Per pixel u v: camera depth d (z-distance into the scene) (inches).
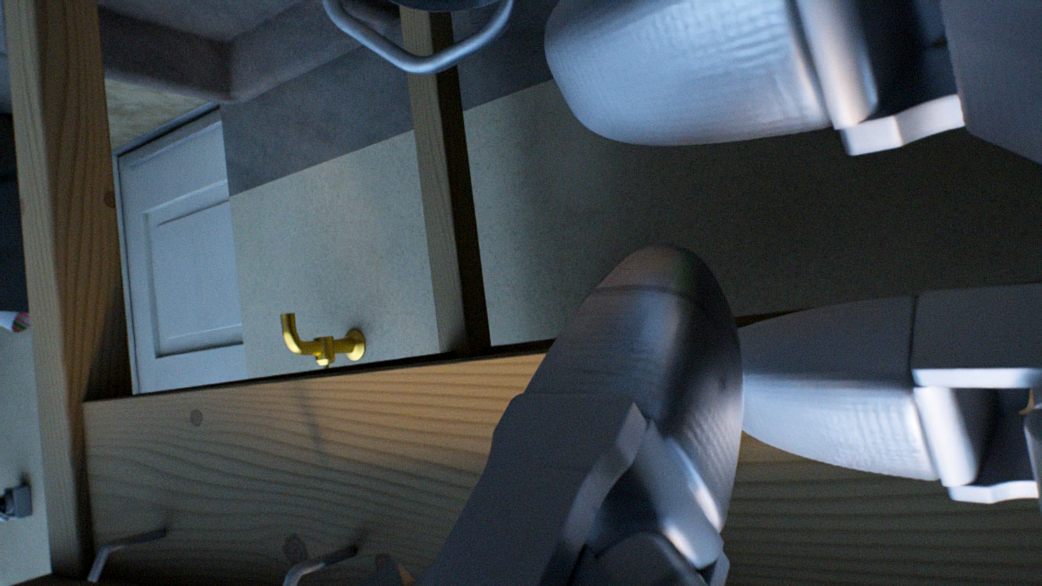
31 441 79.30
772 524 9.71
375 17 42.89
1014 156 28.10
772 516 9.71
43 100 21.20
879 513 8.96
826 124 2.78
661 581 2.05
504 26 21.81
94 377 21.32
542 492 2.39
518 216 41.51
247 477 16.38
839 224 31.75
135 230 84.64
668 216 36.29
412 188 46.16
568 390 2.79
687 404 2.74
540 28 40.38
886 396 3.58
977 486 3.77
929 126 2.65
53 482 21.14
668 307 3.02
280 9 49.14
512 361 12.09
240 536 16.59
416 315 46.21
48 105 21.29
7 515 79.39
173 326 81.36
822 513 9.34
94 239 21.85
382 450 13.90
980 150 28.72
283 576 15.72
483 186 42.91
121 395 21.88
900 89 2.75
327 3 24.67
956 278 29.29
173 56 49.50
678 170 35.93
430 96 36.84
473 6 25.17
